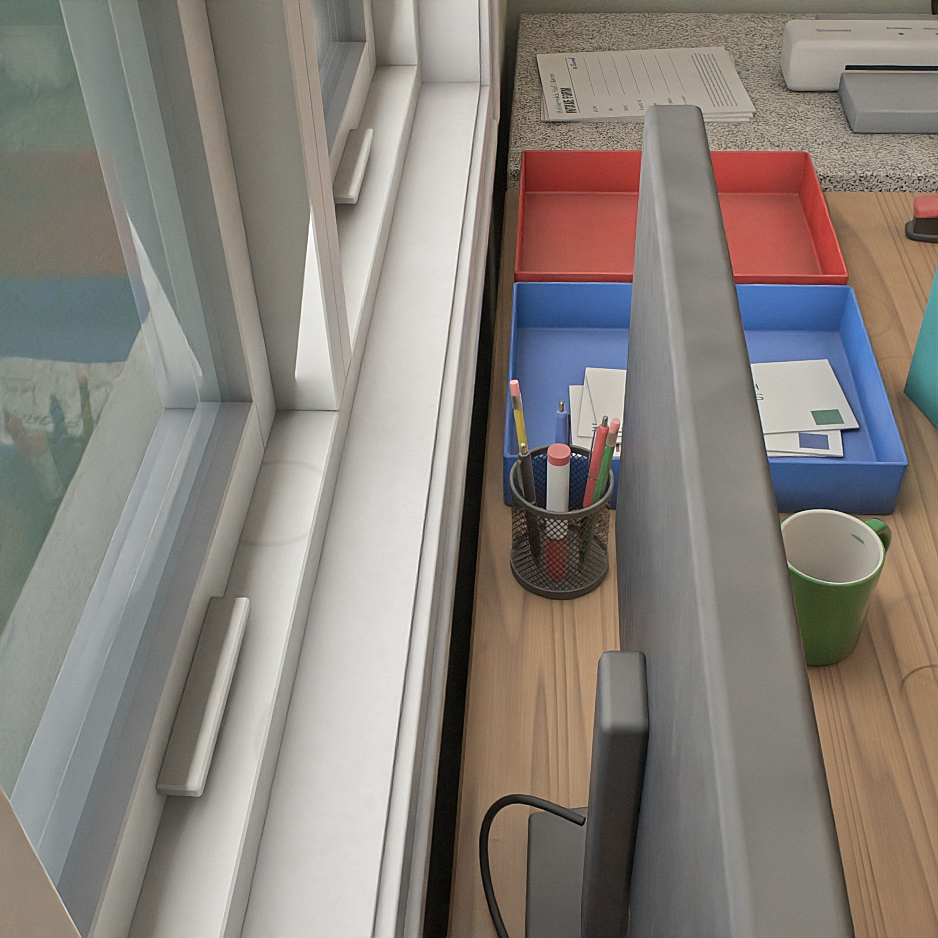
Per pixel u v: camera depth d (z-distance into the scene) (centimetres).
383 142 107.4
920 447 109.3
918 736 85.9
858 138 154.6
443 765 95.2
